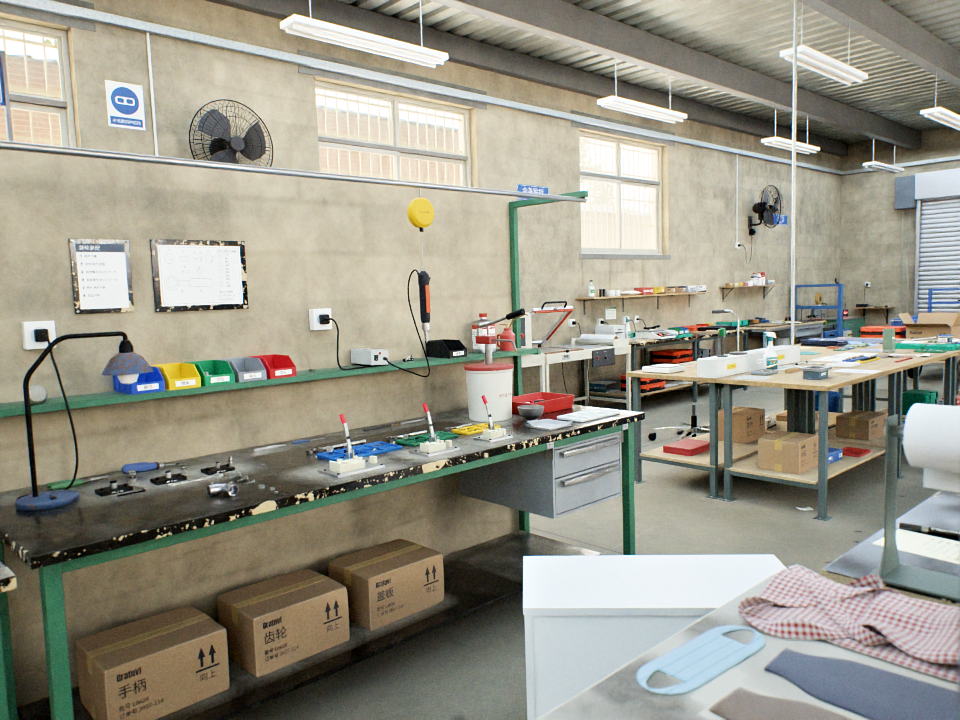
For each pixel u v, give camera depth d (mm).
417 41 6659
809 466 4718
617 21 6741
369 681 2735
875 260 13118
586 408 3473
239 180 2757
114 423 2497
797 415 5759
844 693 1102
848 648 1244
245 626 2467
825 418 4359
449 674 2766
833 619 1325
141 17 5155
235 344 2774
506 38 7116
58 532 1853
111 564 2511
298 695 2657
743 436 5518
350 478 2294
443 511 3518
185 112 5386
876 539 1756
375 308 3199
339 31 4747
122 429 2515
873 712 1054
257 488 2212
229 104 5606
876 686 1119
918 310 12645
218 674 2344
